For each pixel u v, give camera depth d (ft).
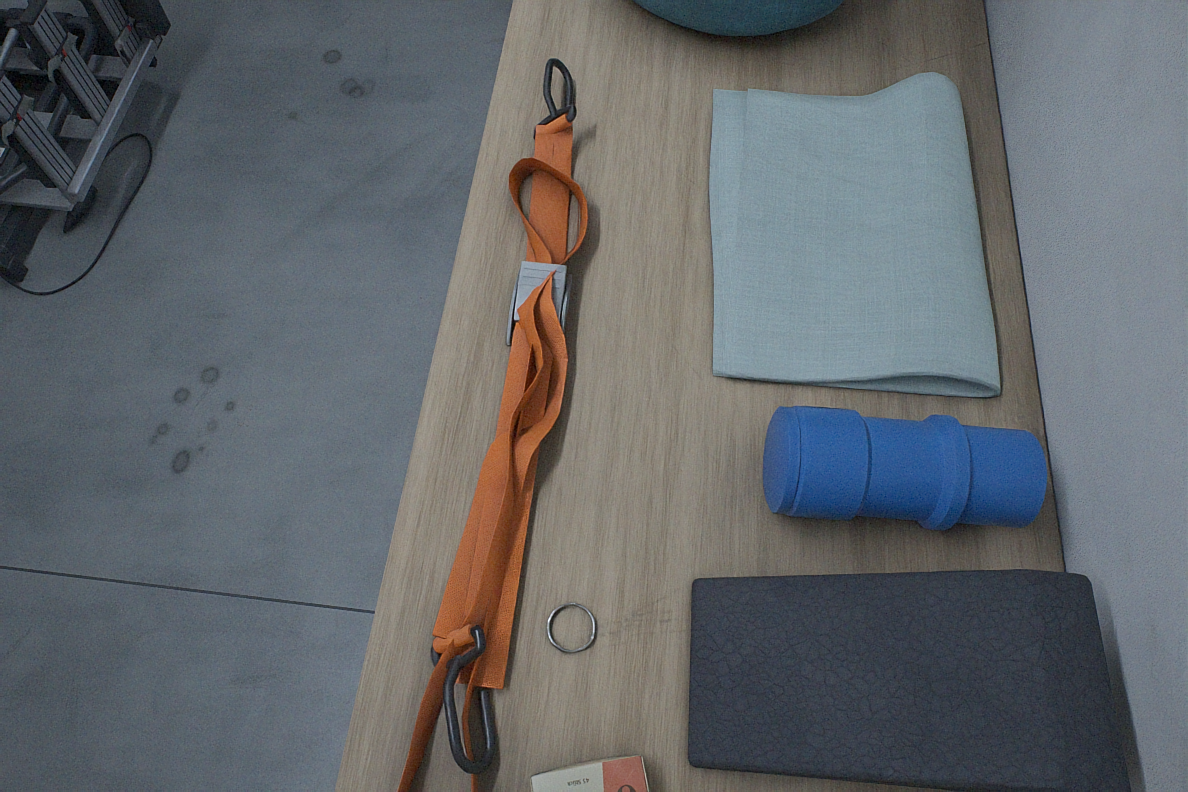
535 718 1.266
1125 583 1.237
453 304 1.594
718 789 1.225
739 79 1.868
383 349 6.179
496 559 1.322
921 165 1.638
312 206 6.763
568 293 1.561
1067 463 1.430
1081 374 1.417
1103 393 1.346
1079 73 1.534
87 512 5.594
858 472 1.260
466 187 6.869
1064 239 1.522
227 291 6.389
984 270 1.589
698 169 1.751
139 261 6.503
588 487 1.432
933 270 1.537
